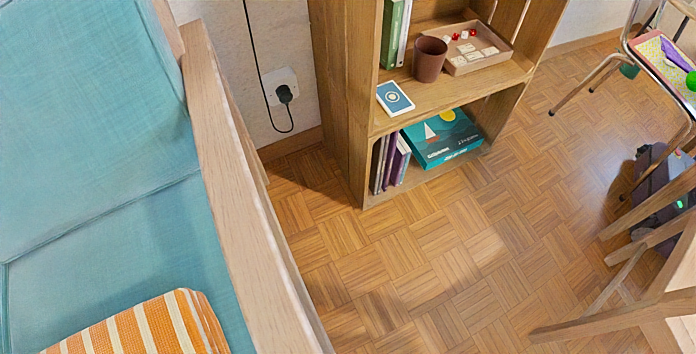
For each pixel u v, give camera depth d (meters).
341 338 0.753
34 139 0.346
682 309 0.287
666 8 1.246
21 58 0.276
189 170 0.505
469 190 0.958
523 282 0.802
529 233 0.877
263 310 0.278
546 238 0.865
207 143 0.378
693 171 0.481
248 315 0.276
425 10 0.778
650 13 1.373
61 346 0.299
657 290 0.384
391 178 0.952
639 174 0.871
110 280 0.434
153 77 0.388
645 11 1.391
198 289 0.432
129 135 0.409
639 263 0.791
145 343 0.315
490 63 0.708
